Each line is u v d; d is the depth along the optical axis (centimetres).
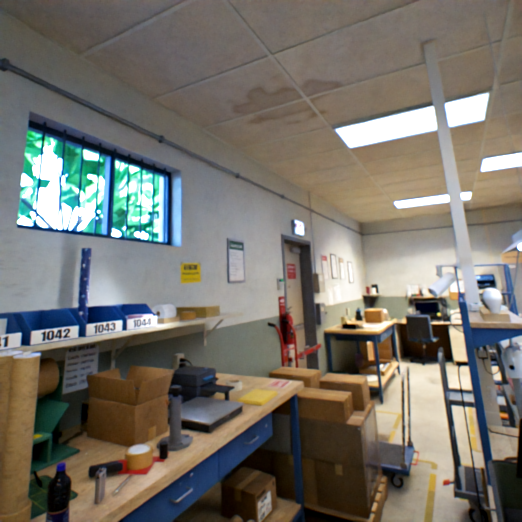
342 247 678.8
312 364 486.6
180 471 136.8
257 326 356.3
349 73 243.2
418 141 366.5
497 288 704.9
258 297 366.5
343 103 283.6
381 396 473.1
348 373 553.4
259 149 373.2
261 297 372.0
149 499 127.3
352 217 782.0
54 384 157.8
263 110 288.6
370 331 490.9
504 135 358.2
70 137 214.5
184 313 230.7
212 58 222.3
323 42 211.0
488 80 257.6
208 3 179.1
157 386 166.4
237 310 328.6
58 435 157.2
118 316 181.7
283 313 408.0
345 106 288.5
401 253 802.7
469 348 125.5
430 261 771.9
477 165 451.0
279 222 439.5
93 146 228.1
